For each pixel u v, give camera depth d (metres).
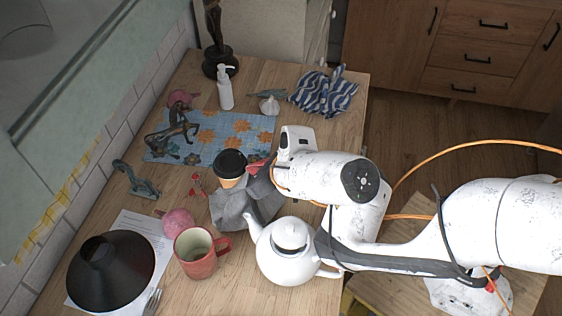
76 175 0.764
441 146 2.267
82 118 0.337
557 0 1.765
